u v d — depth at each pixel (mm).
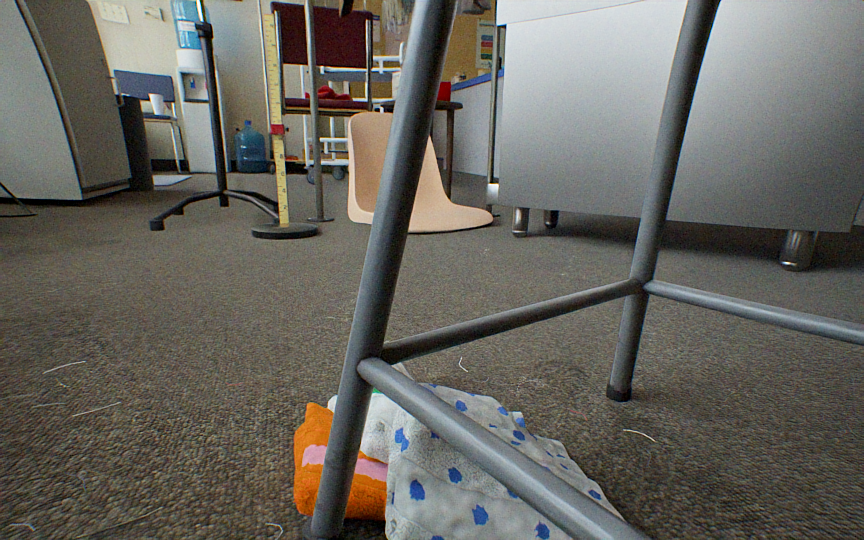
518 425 441
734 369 655
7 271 1075
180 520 384
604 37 1249
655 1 1173
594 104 1293
